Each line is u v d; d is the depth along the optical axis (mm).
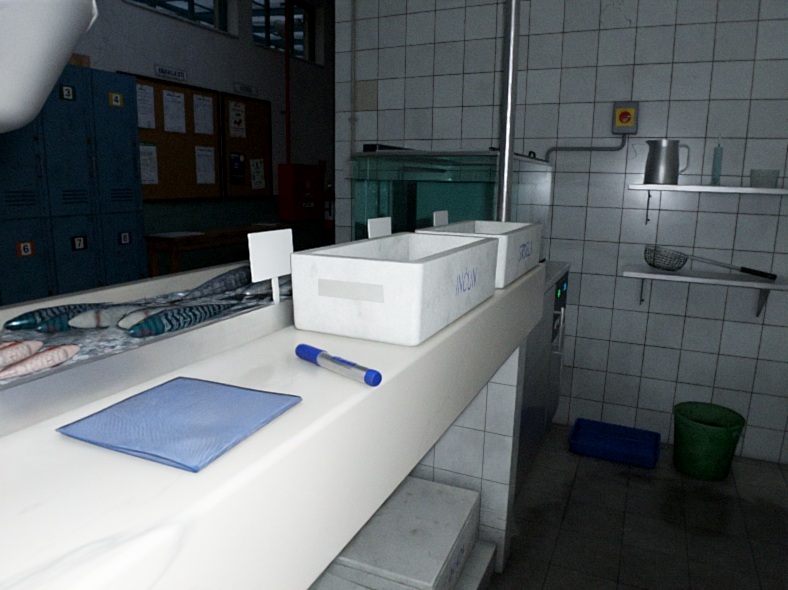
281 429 471
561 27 2340
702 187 2047
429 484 1606
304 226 5892
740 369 2274
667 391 2418
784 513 1901
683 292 2321
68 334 894
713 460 2103
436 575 1228
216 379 586
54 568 291
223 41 4519
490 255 986
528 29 2399
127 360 550
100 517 339
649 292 2380
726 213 2197
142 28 3789
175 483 382
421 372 703
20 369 634
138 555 312
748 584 1551
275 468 429
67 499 357
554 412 2492
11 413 445
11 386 445
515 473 1629
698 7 2106
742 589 1532
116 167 3297
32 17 223
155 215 4087
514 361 1483
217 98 4506
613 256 2419
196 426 460
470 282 892
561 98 2394
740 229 2185
